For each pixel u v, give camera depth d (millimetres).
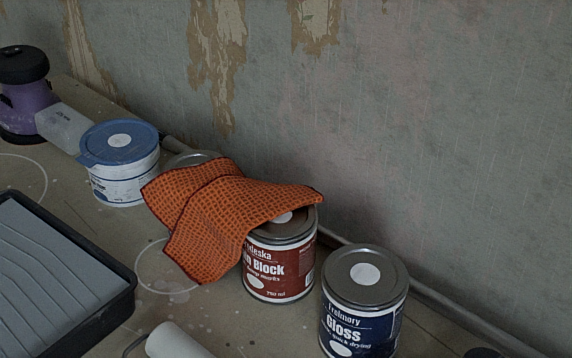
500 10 732
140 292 956
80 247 959
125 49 1285
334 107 971
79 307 876
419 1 795
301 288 933
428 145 885
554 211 802
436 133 867
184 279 975
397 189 961
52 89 1383
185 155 1004
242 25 1026
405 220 979
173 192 940
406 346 884
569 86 719
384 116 914
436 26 794
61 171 1172
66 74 1499
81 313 869
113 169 1049
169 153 1213
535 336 913
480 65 779
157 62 1231
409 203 958
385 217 1005
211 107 1180
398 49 847
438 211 927
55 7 1393
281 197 913
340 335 824
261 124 1106
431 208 933
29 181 1150
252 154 1162
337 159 1018
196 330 903
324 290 816
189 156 1006
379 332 809
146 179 1087
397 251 1022
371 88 907
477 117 814
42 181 1150
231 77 1103
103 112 1317
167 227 978
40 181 1150
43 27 1470
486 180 848
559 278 842
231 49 1070
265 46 1012
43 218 1000
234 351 877
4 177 1159
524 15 716
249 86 1082
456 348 882
